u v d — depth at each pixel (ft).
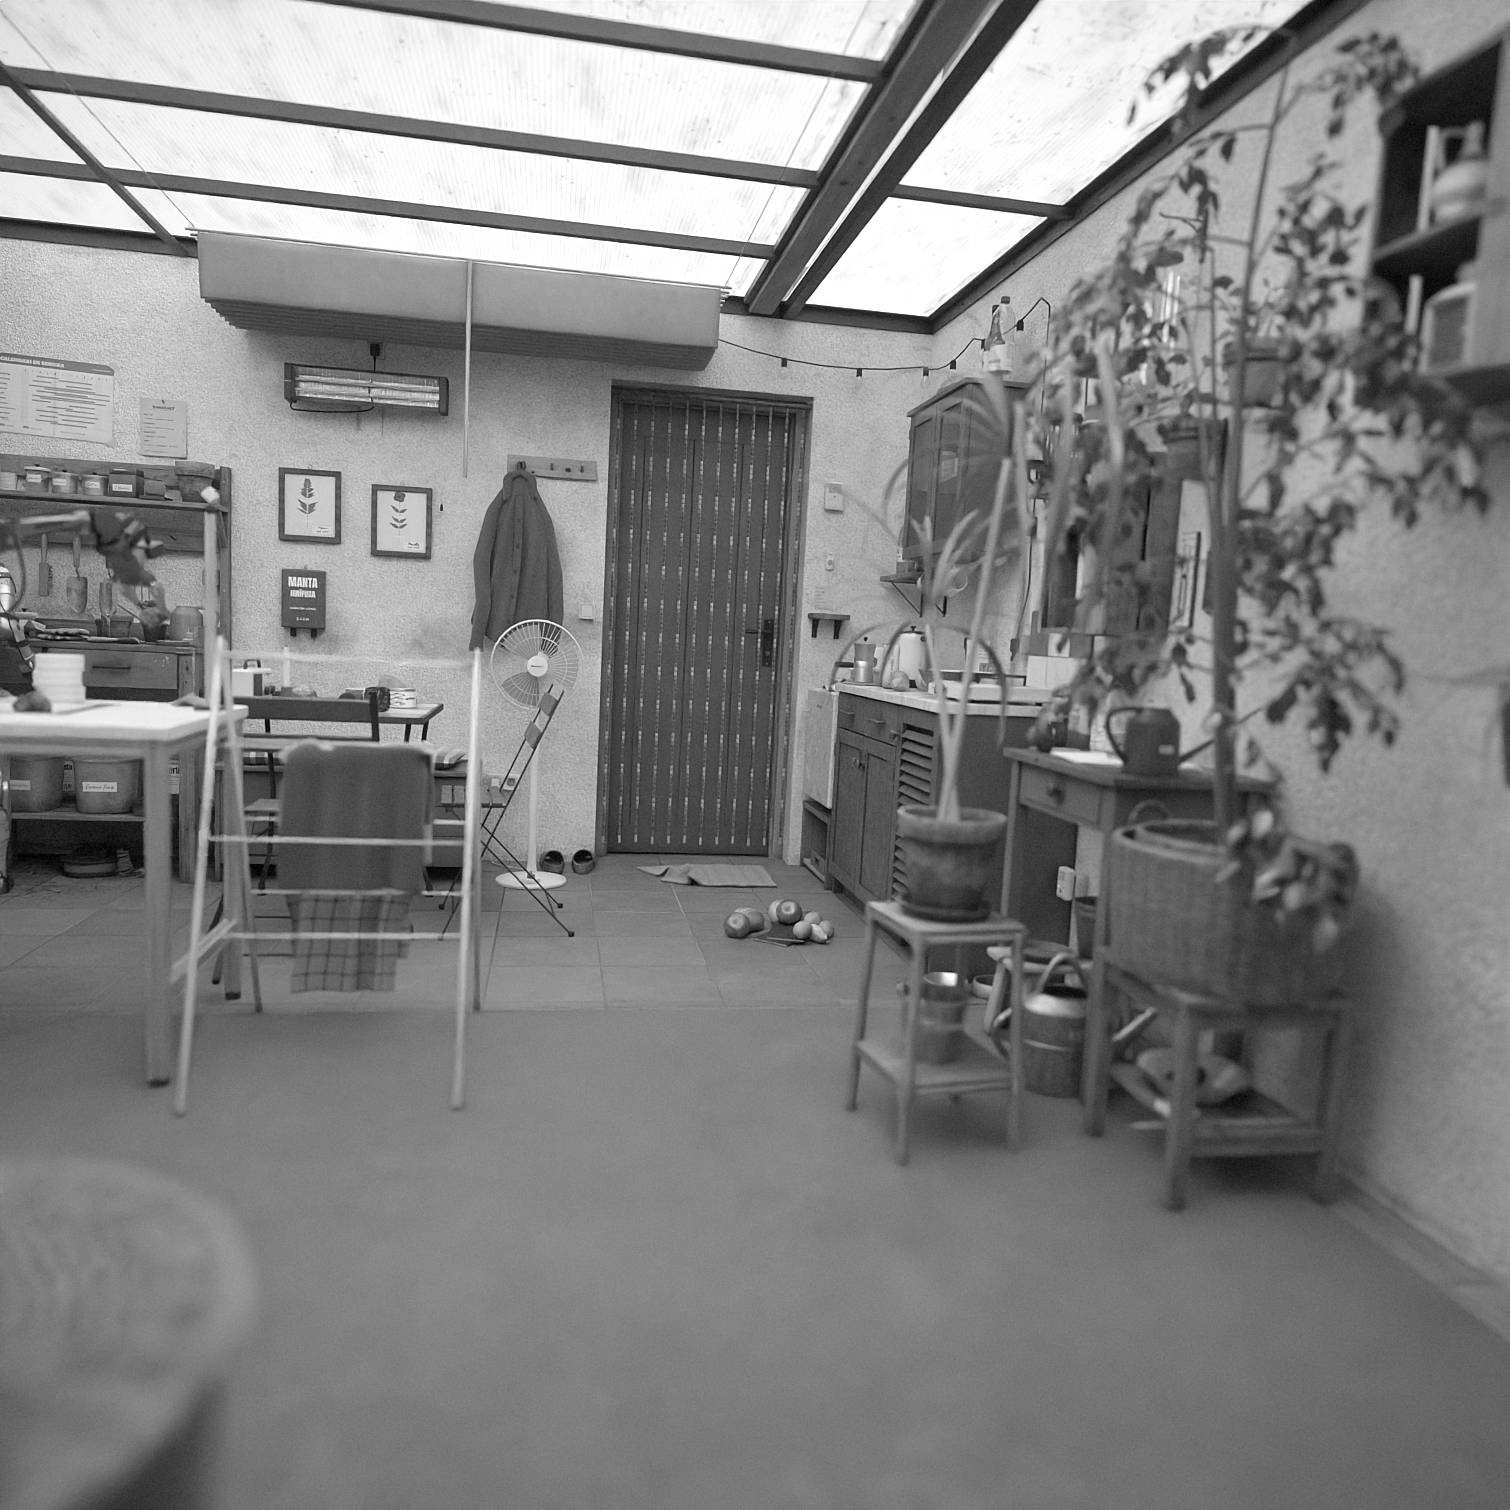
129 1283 2.341
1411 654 6.971
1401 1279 6.169
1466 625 6.560
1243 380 6.946
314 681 15.211
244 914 12.411
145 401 14.420
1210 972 6.667
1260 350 7.959
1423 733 6.853
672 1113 7.812
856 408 16.072
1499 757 6.303
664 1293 5.679
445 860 14.284
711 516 16.490
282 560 14.955
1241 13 8.113
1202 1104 7.230
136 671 13.250
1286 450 6.457
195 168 11.977
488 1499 4.284
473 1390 4.888
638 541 16.346
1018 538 7.068
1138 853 6.965
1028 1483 4.511
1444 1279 6.218
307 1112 7.530
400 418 15.004
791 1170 7.065
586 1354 5.170
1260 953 6.568
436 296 13.352
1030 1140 7.679
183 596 14.794
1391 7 7.316
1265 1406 5.054
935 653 7.600
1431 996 6.728
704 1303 5.612
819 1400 4.940
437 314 13.430
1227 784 7.191
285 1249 5.895
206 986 9.979
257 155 11.551
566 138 10.736
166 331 14.385
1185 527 9.520
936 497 13.397
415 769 8.061
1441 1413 5.069
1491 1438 4.920
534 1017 9.584
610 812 16.746
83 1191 2.722
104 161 11.916
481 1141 7.240
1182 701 9.483
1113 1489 4.503
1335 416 6.220
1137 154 10.409
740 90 9.644
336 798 7.949
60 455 14.336
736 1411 4.842
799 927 12.242
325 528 14.957
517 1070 8.425
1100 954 7.676
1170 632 7.646
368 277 13.183
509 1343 5.220
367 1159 6.920
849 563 16.321
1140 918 6.945
